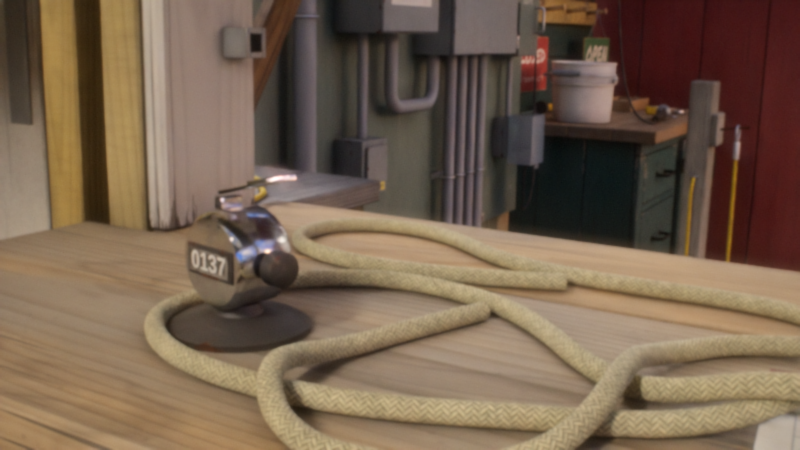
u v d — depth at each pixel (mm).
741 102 3558
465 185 2480
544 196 2909
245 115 694
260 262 408
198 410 344
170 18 614
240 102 687
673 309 483
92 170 683
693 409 325
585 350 389
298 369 388
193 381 372
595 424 309
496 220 2839
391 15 1875
